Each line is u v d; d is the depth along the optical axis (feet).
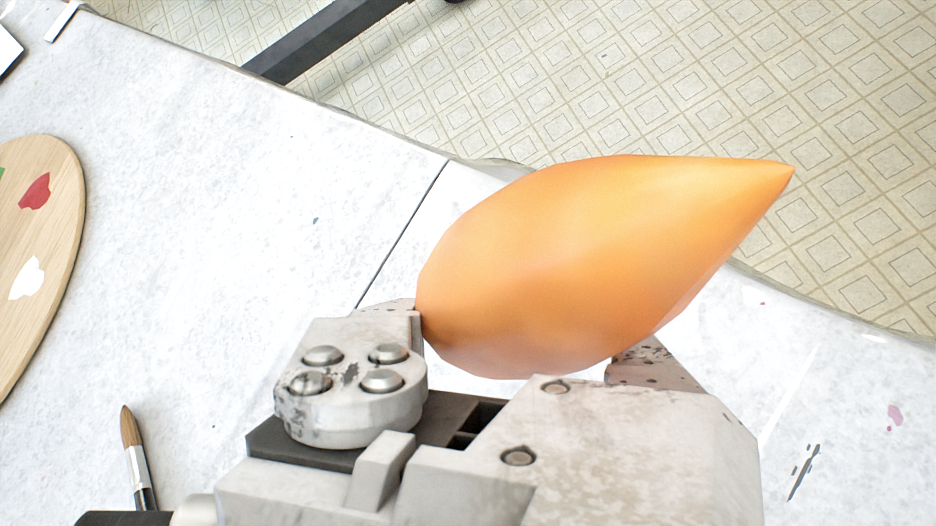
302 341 0.377
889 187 3.312
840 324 0.965
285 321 1.329
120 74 1.838
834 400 0.933
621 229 0.342
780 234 3.420
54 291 1.584
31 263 1.646
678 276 0.340
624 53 4.162
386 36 4.984
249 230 1.454
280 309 1.344
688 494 0.253
